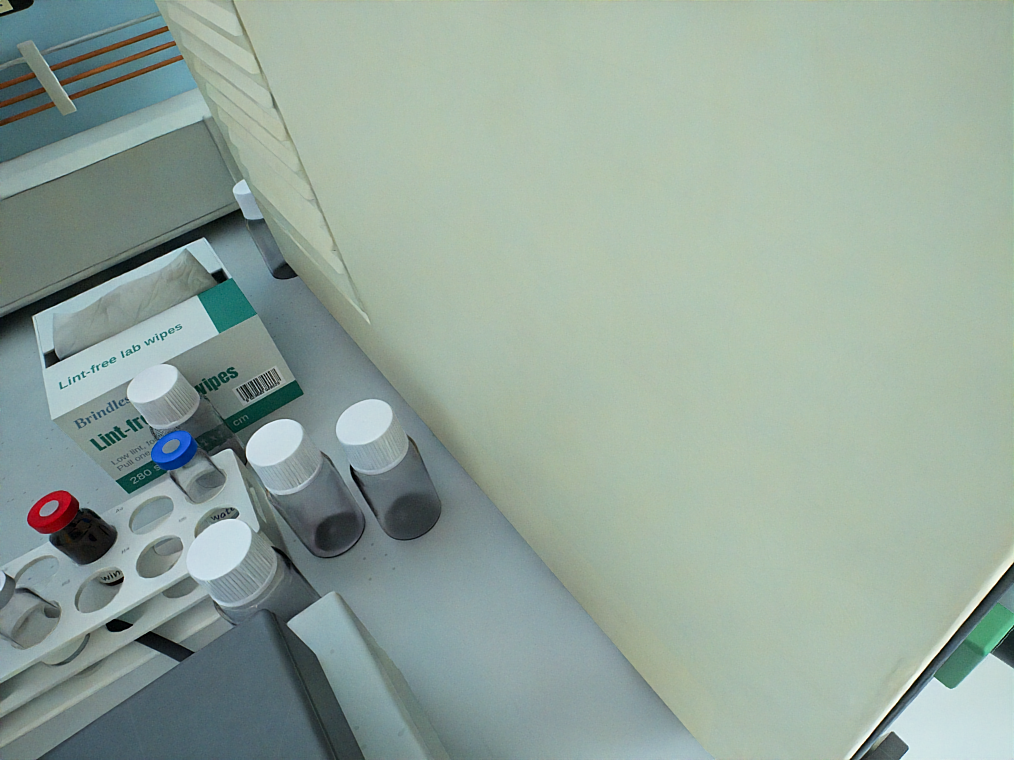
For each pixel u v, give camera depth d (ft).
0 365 1.763
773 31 0.221
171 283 1.349
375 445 0.975
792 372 0.302
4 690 1.067
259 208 1.631
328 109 0.697
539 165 0.394
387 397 1.422
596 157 0.342
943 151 0.195
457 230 0.566
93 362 1.279
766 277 0.284
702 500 0.447
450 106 0.452
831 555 0.353
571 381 0.530
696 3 0.240
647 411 0.446
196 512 1.091
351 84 0.596
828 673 0.426
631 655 0.844
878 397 0.267
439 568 1.105
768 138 0.245
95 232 1.827
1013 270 0.196
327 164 0.825
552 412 0.608
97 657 1.012
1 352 1.808
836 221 0.239
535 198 0.420
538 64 0.342
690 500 0.462
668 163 0.298
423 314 0.818
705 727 0.732
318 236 1.104
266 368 1.382
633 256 0.362
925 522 0.282
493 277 0.554
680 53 0.259
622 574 0.691
